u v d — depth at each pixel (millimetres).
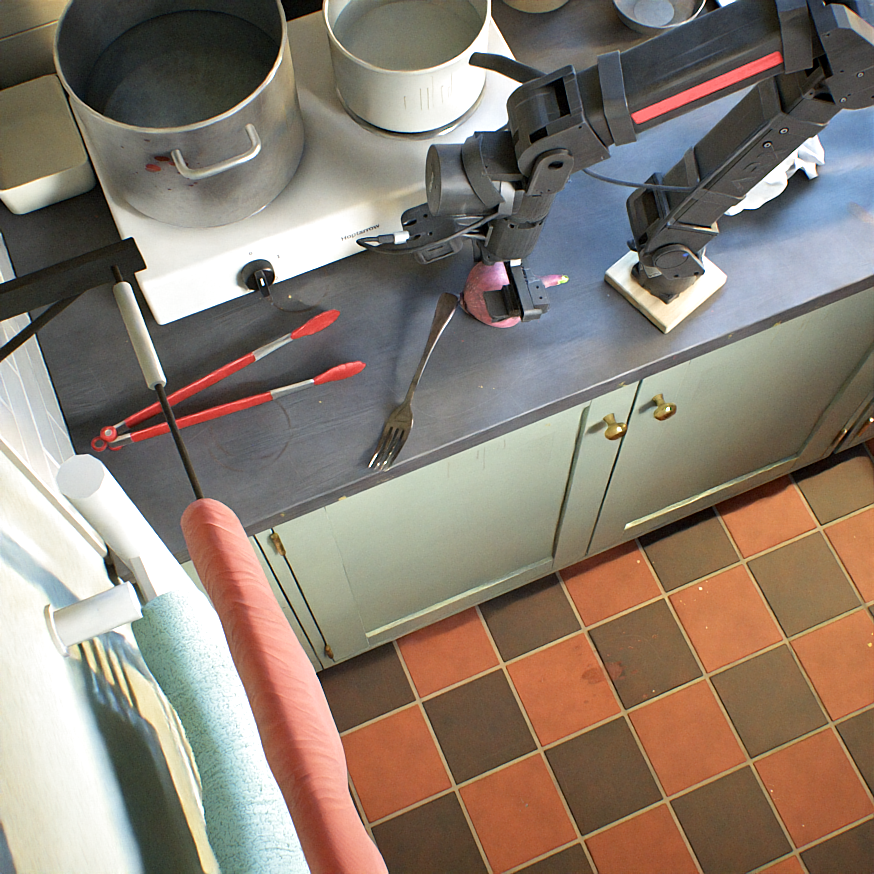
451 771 1982
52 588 920
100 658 993
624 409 1432
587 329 1277
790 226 1323
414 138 1276
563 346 1270
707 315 1282
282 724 527
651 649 2056
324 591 1579
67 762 765
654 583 2100
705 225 1151
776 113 1007
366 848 528
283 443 1230
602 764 1985
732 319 1281
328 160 1269
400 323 1281
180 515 1201
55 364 1265
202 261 1225
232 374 1259
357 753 1994
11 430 962
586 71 986
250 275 1239
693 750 1993
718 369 1469
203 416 1221
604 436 1490
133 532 869
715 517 2145
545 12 1436
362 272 1304
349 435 1233
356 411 1243
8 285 601
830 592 2092
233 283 1260
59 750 758
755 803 1961
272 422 1239
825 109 1007
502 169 1033
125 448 1229
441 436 1232
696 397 1529
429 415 1241
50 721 764
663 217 1136
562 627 2072
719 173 1079
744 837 1941
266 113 1124
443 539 1620
